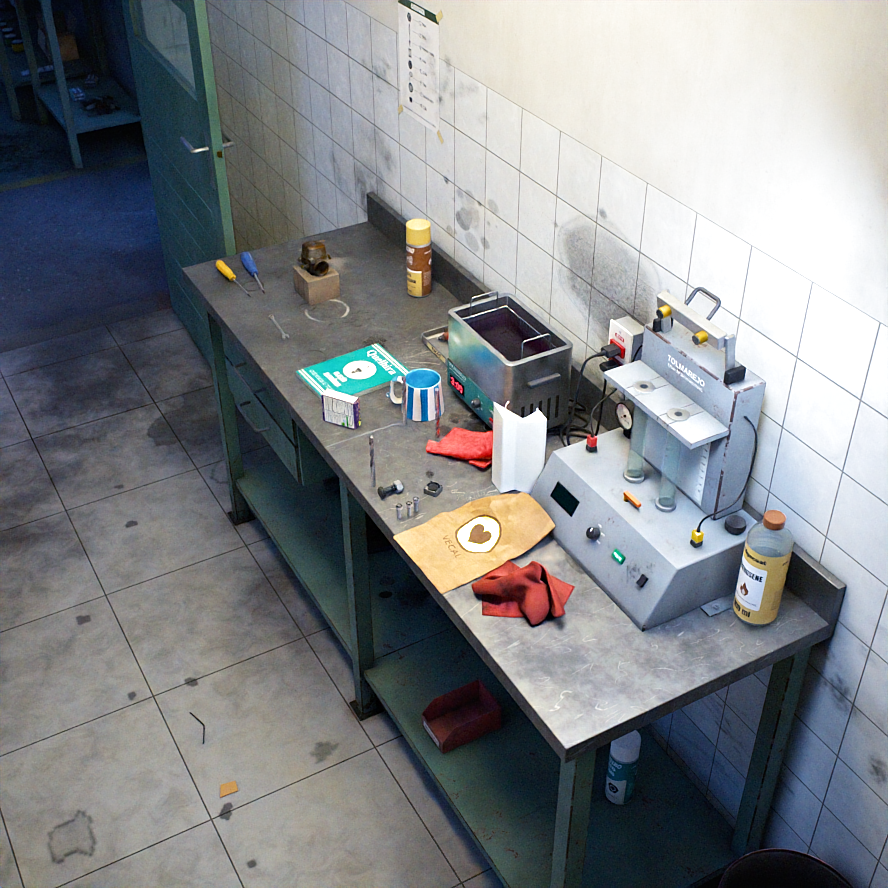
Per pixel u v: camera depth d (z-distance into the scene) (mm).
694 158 2143
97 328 4776
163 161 4257
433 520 2404
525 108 2595
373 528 3466
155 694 3234
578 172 2487
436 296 3146
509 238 2831
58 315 4863
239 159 4481
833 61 1791
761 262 2068
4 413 4310
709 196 2138
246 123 4284
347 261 3309
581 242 2557
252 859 2820
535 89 2538
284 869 2797
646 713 2017
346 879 2774
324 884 2764
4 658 3348
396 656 3103
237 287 3201
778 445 2176
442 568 2293
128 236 5420
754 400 2067
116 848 2849
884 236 1805
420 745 2871
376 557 3411
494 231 2887
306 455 2994
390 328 3020
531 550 2341
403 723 2925
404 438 2644
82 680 3278
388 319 3055
